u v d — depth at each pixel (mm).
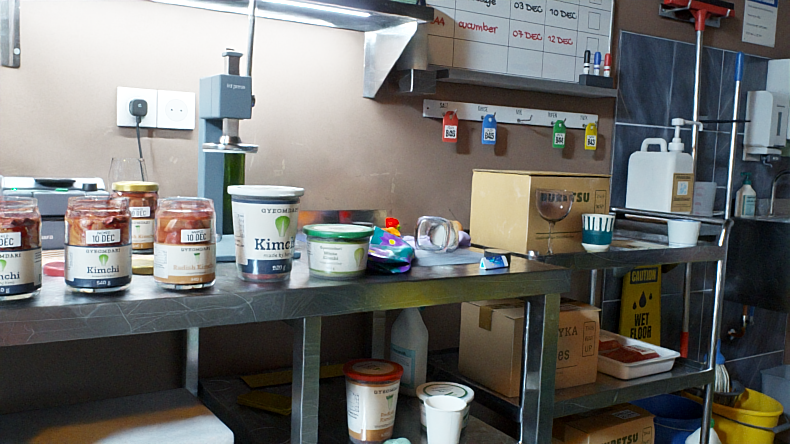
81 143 1527
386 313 1985
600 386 1825
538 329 1342
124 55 1555
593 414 2029
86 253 936
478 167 2106
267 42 1724
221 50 1666
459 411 1299
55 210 1219
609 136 2388
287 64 1757
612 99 2378
